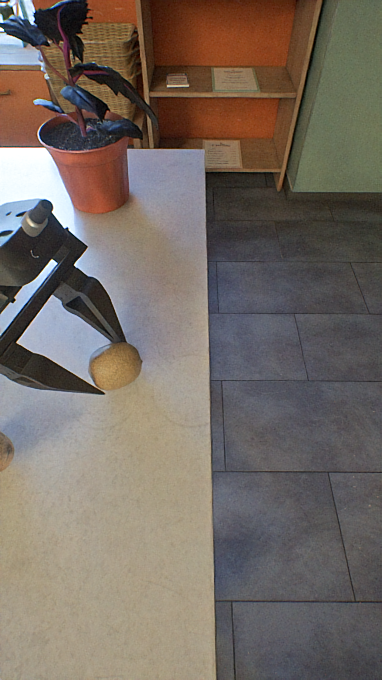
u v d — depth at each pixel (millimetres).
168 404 328
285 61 1701
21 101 1788
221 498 969
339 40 1250
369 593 844
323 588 849
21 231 183
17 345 261
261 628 805
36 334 376
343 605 830
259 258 1559
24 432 311
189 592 243
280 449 1051
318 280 1478
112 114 483
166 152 613
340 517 942
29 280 193
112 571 250
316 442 1064
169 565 253
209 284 1461
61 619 234
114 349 308
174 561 254
